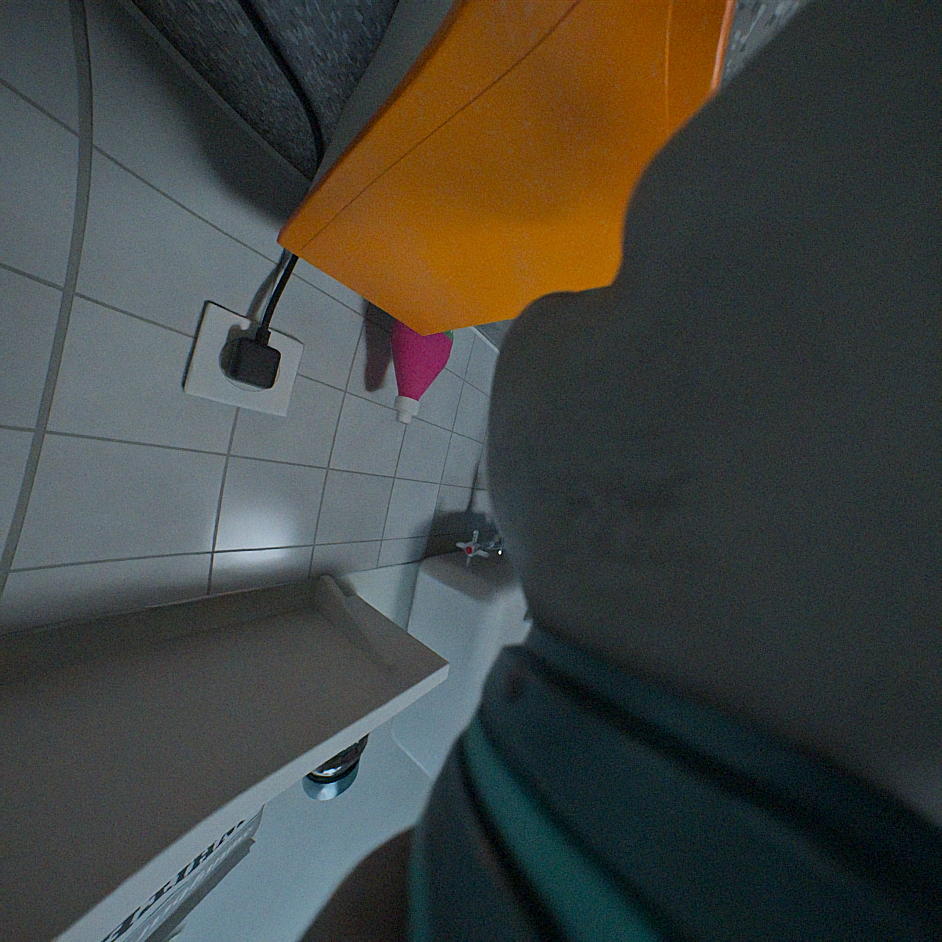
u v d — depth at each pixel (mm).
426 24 92
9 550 149
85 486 164
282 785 154
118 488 177
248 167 195
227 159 185
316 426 303
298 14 137
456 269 174
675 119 75
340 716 202
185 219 176
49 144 141
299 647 262
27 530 151
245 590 265
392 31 122
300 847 367
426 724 427
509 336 55
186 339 193
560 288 174
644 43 62
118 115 152
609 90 71
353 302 305
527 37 65
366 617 348
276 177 212
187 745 148
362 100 133
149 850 111
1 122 135
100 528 172
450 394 476
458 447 522
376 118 92
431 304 223
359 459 357
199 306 194
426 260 170
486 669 404
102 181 150
